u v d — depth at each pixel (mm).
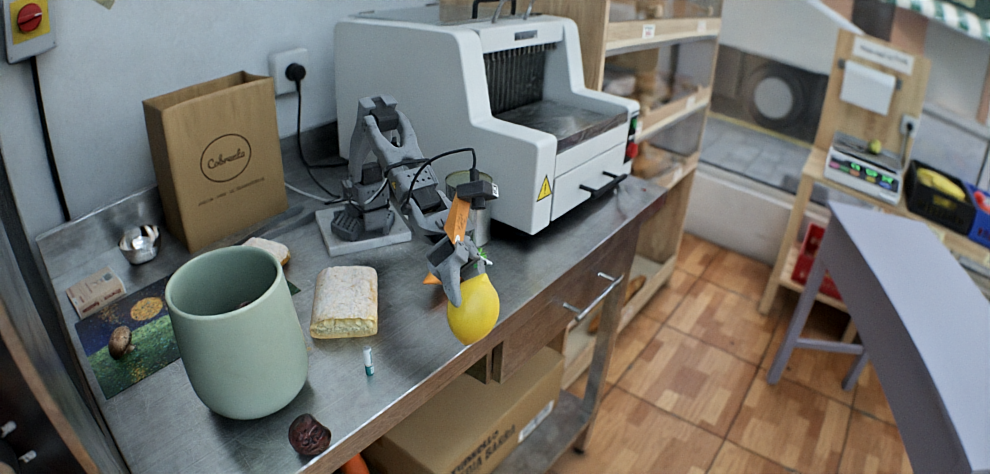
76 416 322
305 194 1018
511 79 1033
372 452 1226
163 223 892
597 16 1086
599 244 912
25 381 229
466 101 856
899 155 1874
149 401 531
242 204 883
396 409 592
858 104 1887
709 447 1594
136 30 742
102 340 604
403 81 928
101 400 514
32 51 541
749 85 4766
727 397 1792
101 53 701
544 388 1355
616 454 1579
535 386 1299
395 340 676
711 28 1705
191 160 767
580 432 1440
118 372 559
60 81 651
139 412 513
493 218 924
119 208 800
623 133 1045
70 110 689
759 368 1924
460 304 562
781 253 2078
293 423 500
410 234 883
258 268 560
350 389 595
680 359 1973
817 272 1580
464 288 582
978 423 673
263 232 883
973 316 972
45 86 628
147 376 565
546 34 1004
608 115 1062
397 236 873
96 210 763
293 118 1126
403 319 713
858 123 2006
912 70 1731
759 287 2419
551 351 1408
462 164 918
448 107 886
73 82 675
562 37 1054
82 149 736
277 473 480
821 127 2137
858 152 1848
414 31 864
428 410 1207
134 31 740
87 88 703
